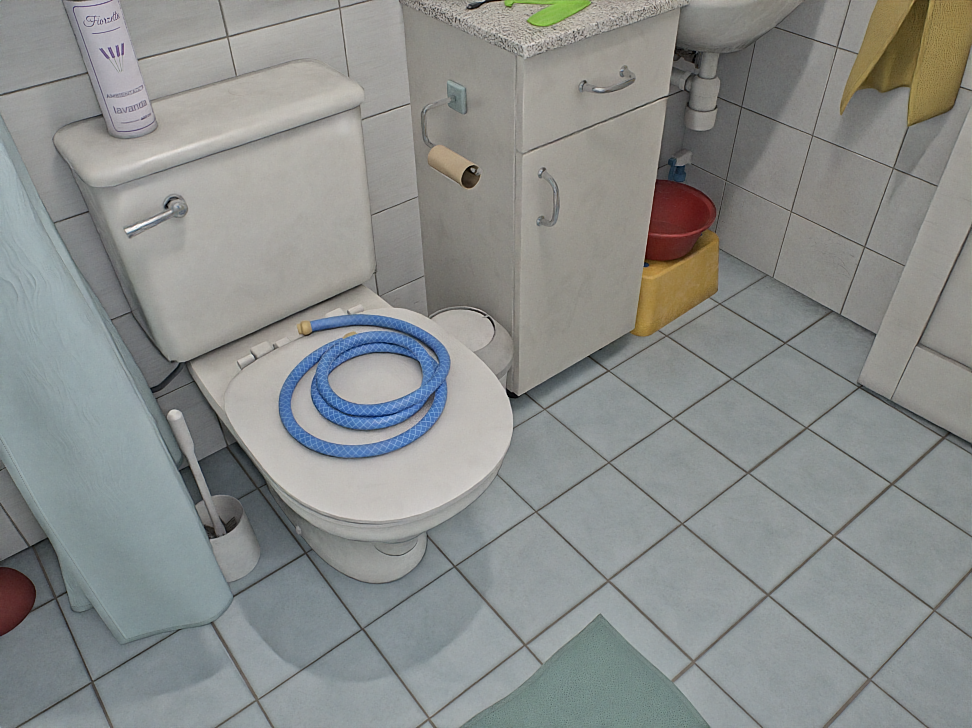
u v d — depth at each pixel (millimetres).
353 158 1281
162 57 1197
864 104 1711
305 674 1318
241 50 1267
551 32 1219
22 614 1396
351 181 1303
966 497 1568
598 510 1558
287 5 1275
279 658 1339
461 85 1359
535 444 1689
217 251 1215
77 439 877
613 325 1787
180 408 1563
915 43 1562
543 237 1466
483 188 1450
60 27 1093
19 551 1501
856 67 1587
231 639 1366
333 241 1347
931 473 1614
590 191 1482
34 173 1170
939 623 1368
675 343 1926
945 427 1682
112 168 1046
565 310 1636
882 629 1362
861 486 1592
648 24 1343
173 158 1084
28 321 773
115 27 1014
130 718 1268
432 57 1399
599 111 1381
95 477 918
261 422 1148
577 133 1376
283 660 1337
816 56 1749
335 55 1374
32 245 730
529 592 1425
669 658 1329
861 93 1705
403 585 1440
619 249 1643
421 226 1706
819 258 1969
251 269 1272
